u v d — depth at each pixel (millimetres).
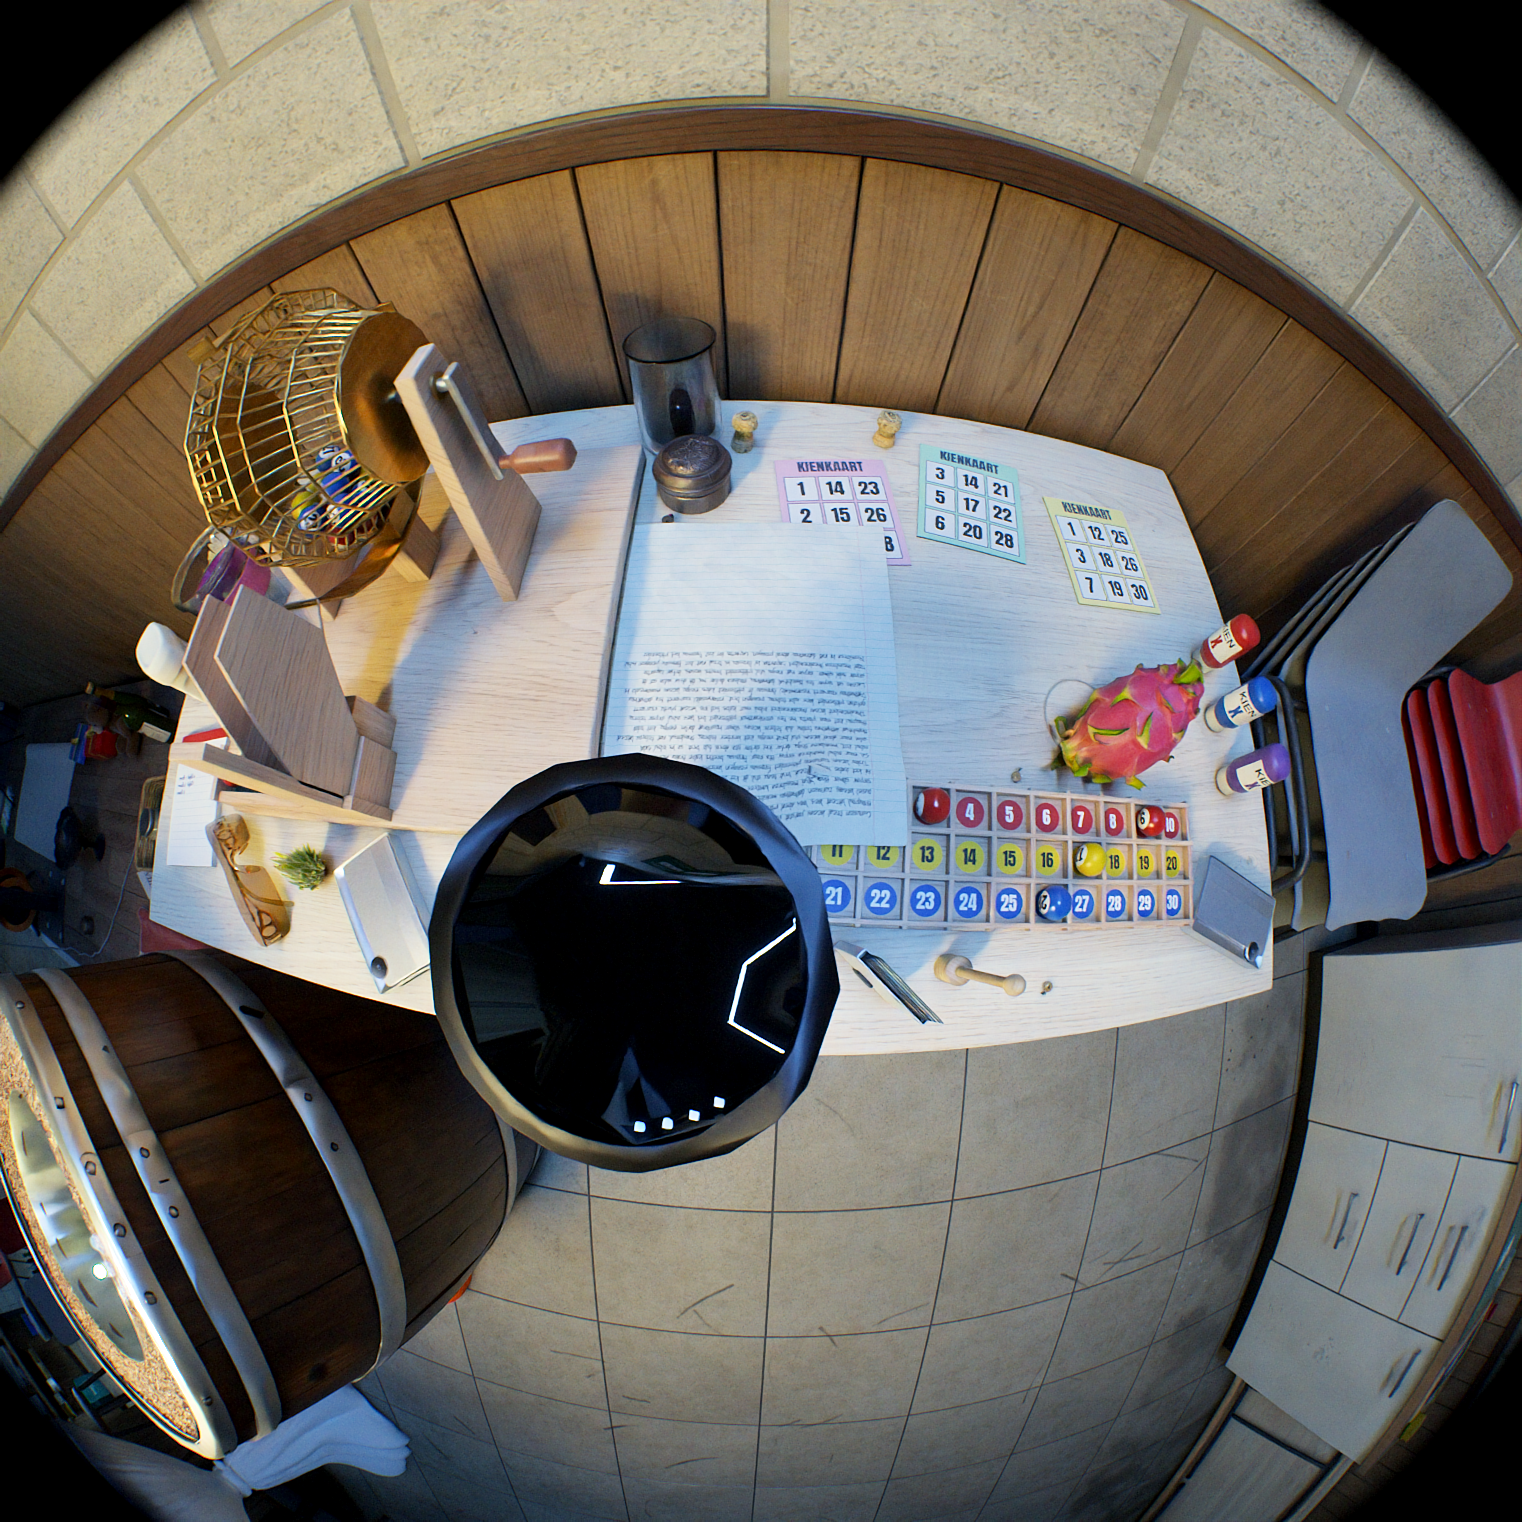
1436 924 661
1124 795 376
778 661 403
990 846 351
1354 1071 670
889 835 350
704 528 435
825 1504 574
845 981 347
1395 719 485
